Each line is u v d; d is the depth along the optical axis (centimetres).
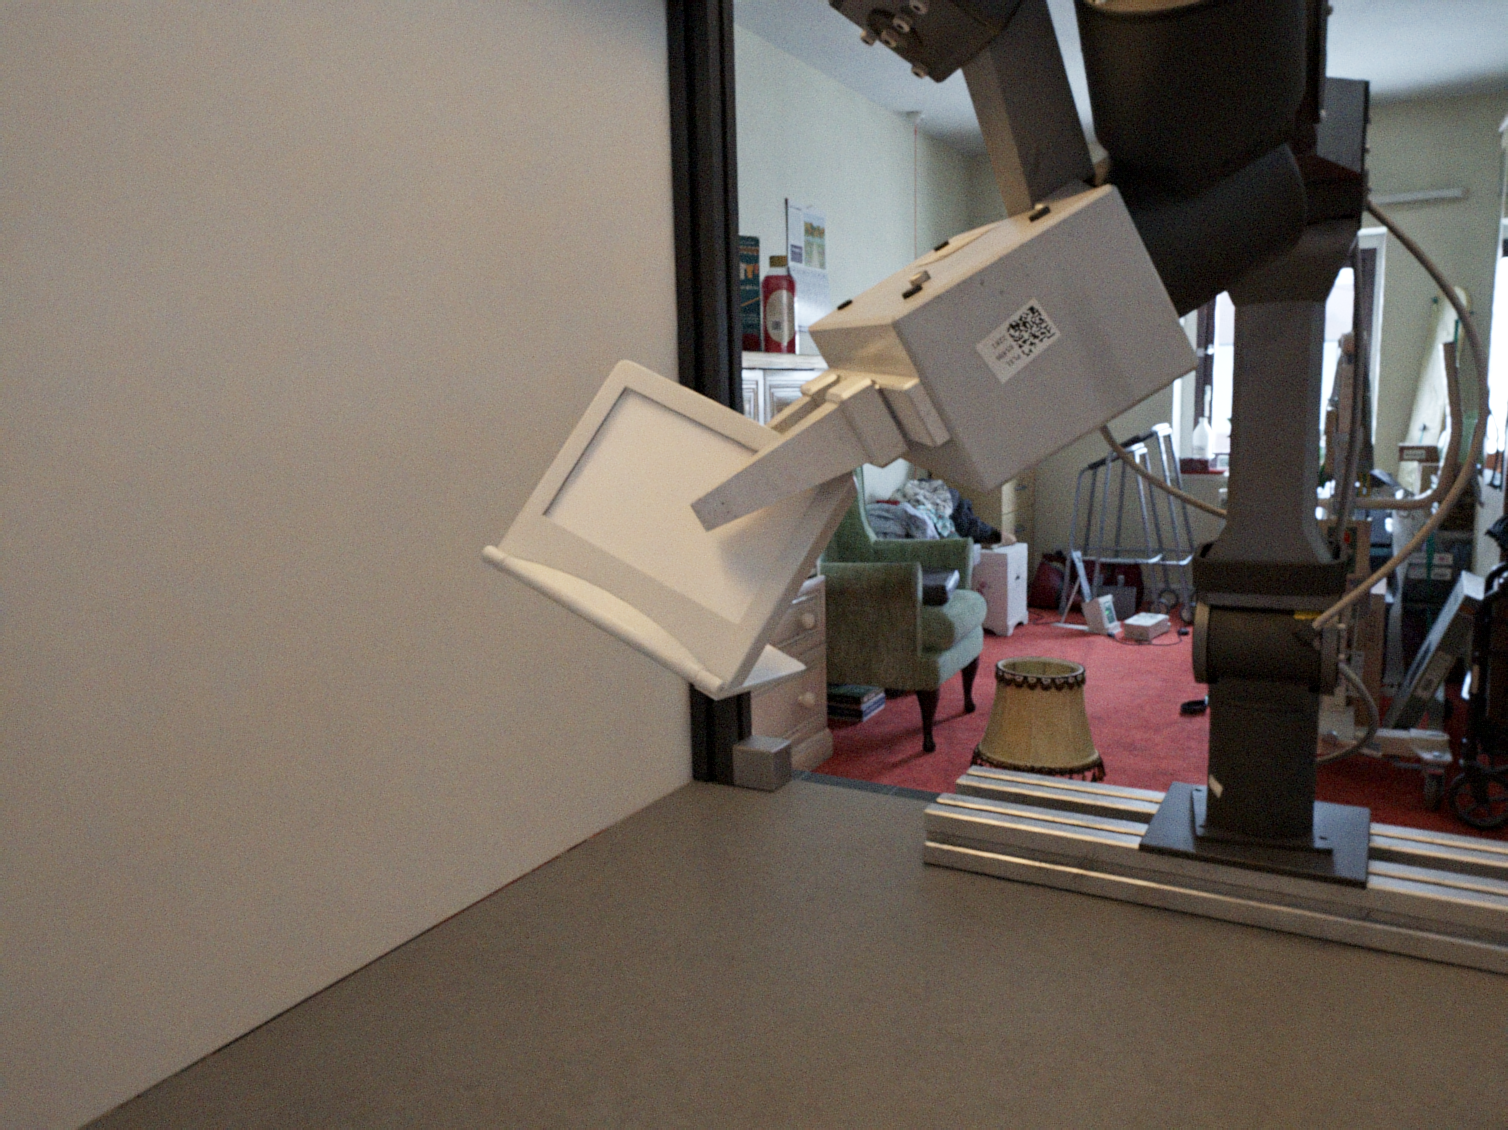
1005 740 273.4
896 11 33.6
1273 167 32.8
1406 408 526.8
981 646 391.6
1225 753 71.5
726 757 96.6
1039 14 32.7
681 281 92.2
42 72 48.9
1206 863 70.3
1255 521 69.0
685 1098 53.9
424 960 67.9
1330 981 63.0
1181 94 29.9
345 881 65.8
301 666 62.3
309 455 62.0
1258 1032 58.2
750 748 95.6
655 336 90.4
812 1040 58.5
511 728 77.7
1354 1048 56.6
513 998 63.3
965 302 28.5
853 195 472.7
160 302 54.1
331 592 63.8
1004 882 76.7
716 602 33.9
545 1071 56.4
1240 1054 56.4
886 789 96.0
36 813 50.3
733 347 93.5
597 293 83.6
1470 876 66.6
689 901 74.9
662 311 91.1
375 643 66.8
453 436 71.5
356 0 63.2
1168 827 73.6
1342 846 69.9
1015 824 76.3
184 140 54.8
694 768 98.4
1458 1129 50.3
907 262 532.1
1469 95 498.7
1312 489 67.6
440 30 68.8
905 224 527.4
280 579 60.8
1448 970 63.9
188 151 55.0
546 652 80.6
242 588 58.8
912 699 414.6
